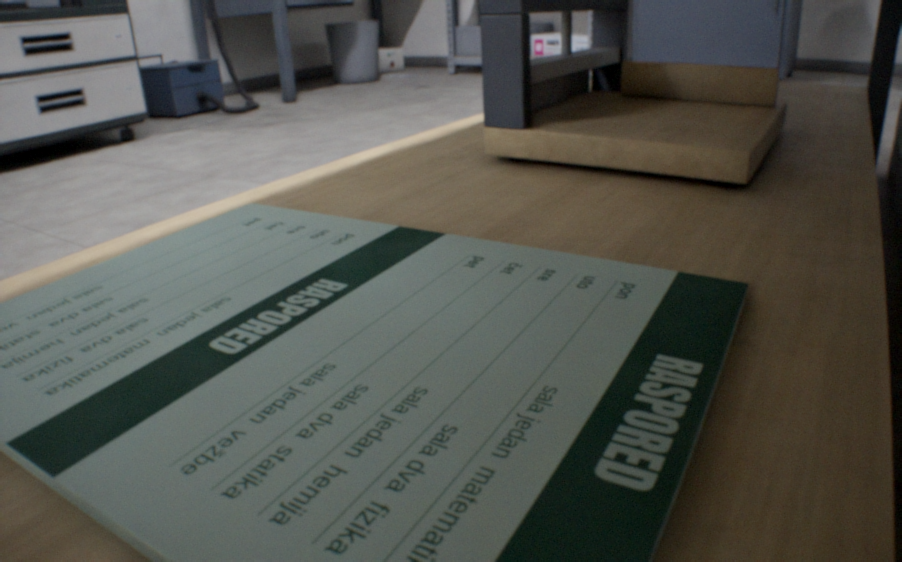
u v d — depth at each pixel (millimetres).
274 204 579
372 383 280
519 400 264
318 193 606
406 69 3941
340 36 3176
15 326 343
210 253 441
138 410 264
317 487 218
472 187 600
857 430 245
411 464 229
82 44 1849
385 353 304
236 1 2749
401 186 614
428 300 356
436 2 3815
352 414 259
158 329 335
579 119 700
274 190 625
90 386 282
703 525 205
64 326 341
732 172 554
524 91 637
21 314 358
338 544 193
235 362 300
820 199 533
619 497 208
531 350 301
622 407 256
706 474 228
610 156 612
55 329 338
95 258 469
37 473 233
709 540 199
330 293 370
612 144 606
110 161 1807
